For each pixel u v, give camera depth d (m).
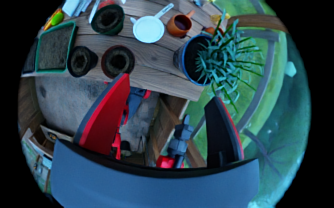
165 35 0.267
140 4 0.162
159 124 1.280
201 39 0.196
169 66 0.345
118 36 0.224
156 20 0.185
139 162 1.755
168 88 0.399
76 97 0.889
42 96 0.498
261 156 9.448
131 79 0.333
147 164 1.603
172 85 0.396
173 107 0.950
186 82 0.405
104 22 0.143
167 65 0.340
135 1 0.147
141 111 1.342
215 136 0.059
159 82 0.373
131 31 0.228
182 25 0.244
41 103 0.522
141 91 0.920
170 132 0.921
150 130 1.472
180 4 0.185
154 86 0.377
